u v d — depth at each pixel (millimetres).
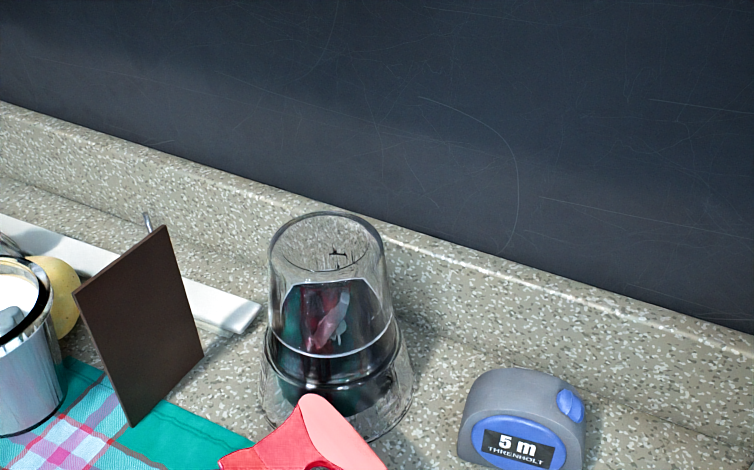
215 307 496
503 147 382
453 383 455
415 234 452
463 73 366
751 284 363
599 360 425
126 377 411
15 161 625
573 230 395
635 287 399
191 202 532
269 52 422
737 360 375
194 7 430
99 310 374
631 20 309
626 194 364
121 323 393
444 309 465
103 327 381
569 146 362
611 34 317
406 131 408
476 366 466
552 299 412
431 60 370
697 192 345
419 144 410
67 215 606
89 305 366
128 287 389
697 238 361
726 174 332
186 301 440
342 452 347
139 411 431
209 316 489
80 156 568
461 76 367
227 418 437
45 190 635
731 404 396
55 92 559
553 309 416
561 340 430
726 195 339
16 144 605
